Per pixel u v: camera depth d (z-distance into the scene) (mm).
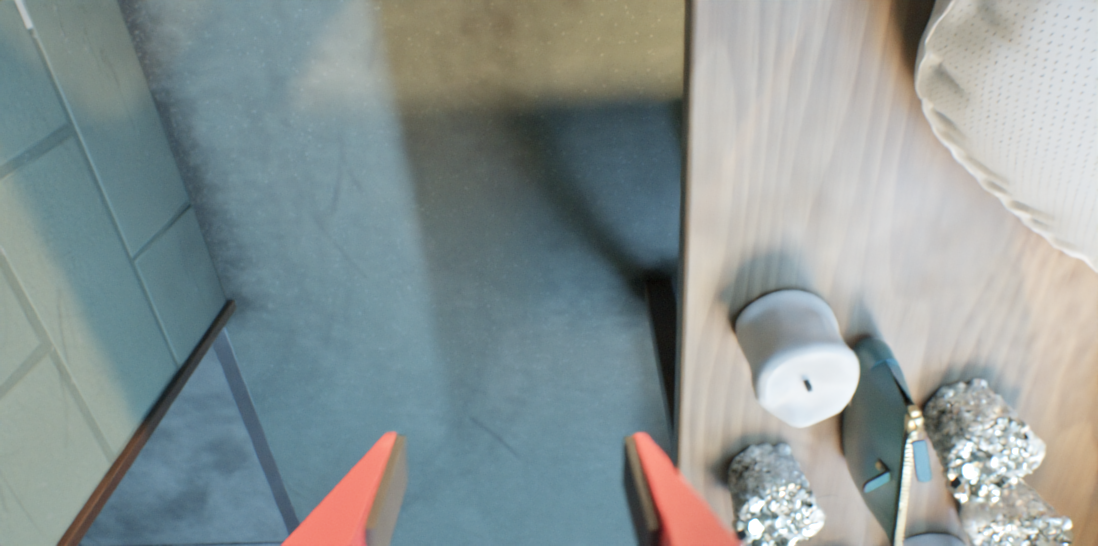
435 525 1829
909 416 482
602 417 1621
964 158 441
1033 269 523
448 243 1392
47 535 953
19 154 942
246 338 1526
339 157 1303
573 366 1545
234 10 1170
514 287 1442
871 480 520
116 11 1156
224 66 1219
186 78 1231
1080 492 644
